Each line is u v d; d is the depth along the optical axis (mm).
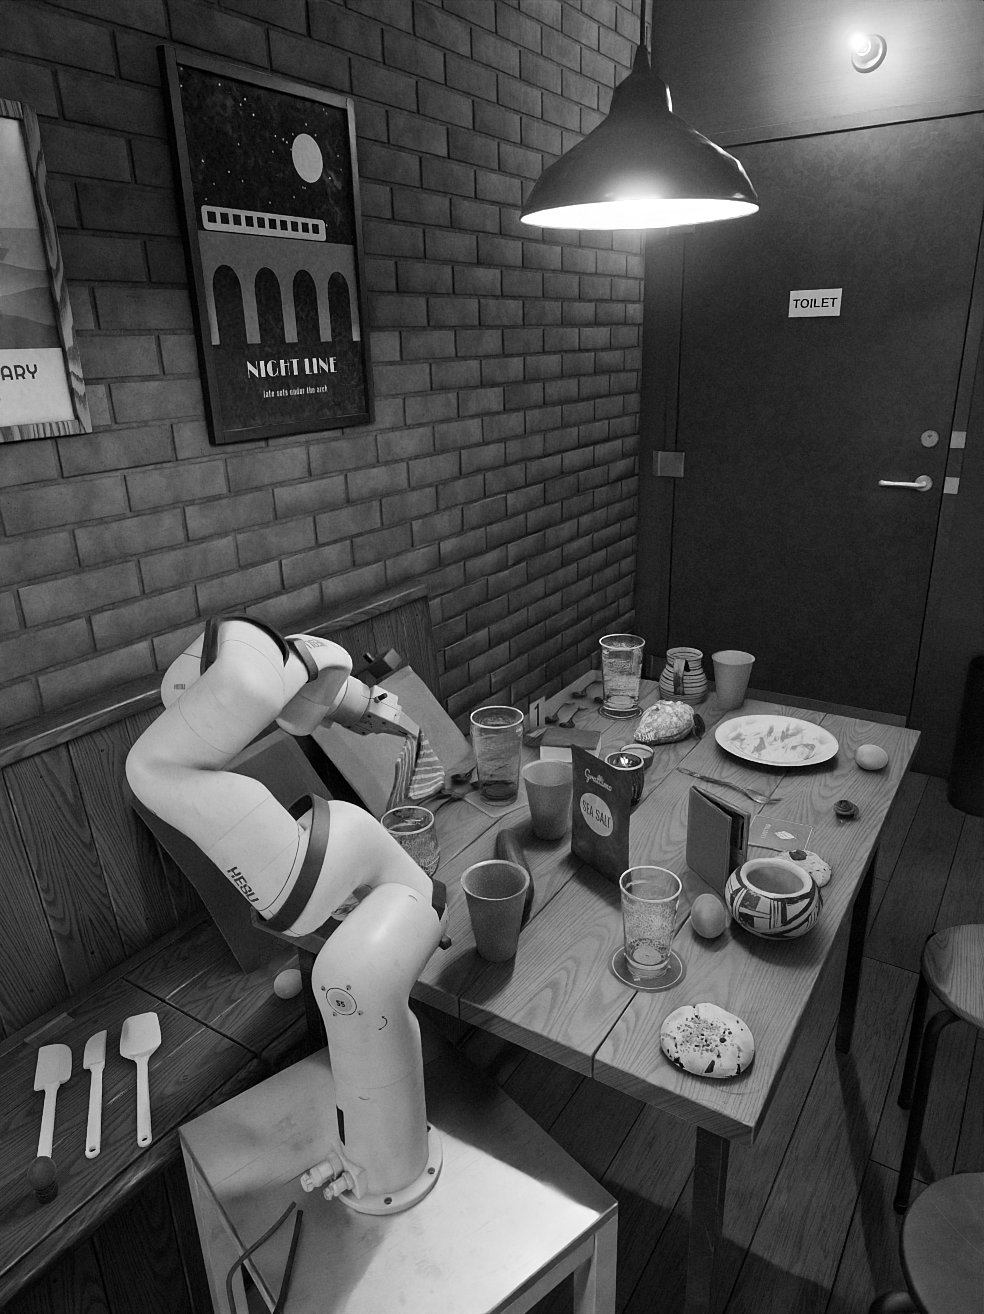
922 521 2856
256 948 1542
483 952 1093
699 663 1820
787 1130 1735
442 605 2400
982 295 2582
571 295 2699
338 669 1250
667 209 1256
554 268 2592
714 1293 1039
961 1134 1716
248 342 1693
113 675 1577
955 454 2742
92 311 1438
